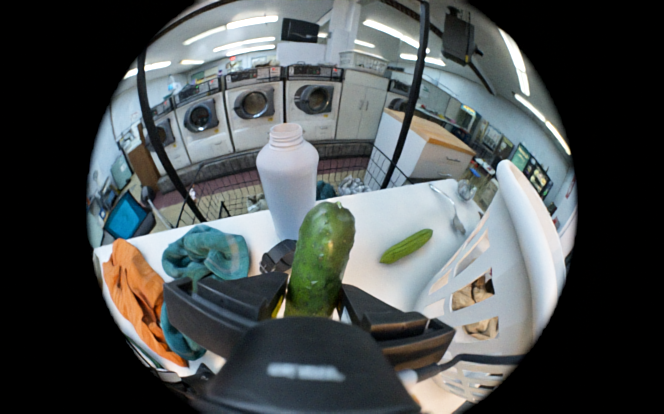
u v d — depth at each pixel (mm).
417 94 547
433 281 223
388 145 1246
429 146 845
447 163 996
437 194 485
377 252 313
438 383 82
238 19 916
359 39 3344
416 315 58
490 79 1456
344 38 1274
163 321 80
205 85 869
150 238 219
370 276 276
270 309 68
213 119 1196
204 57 2554
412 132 918
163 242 231
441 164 994
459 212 436
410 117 650
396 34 1962
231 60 4335
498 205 95
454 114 3664
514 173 217
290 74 1204
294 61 1568
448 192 509
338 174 1919
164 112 743
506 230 66
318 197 912
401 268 290
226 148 1551
